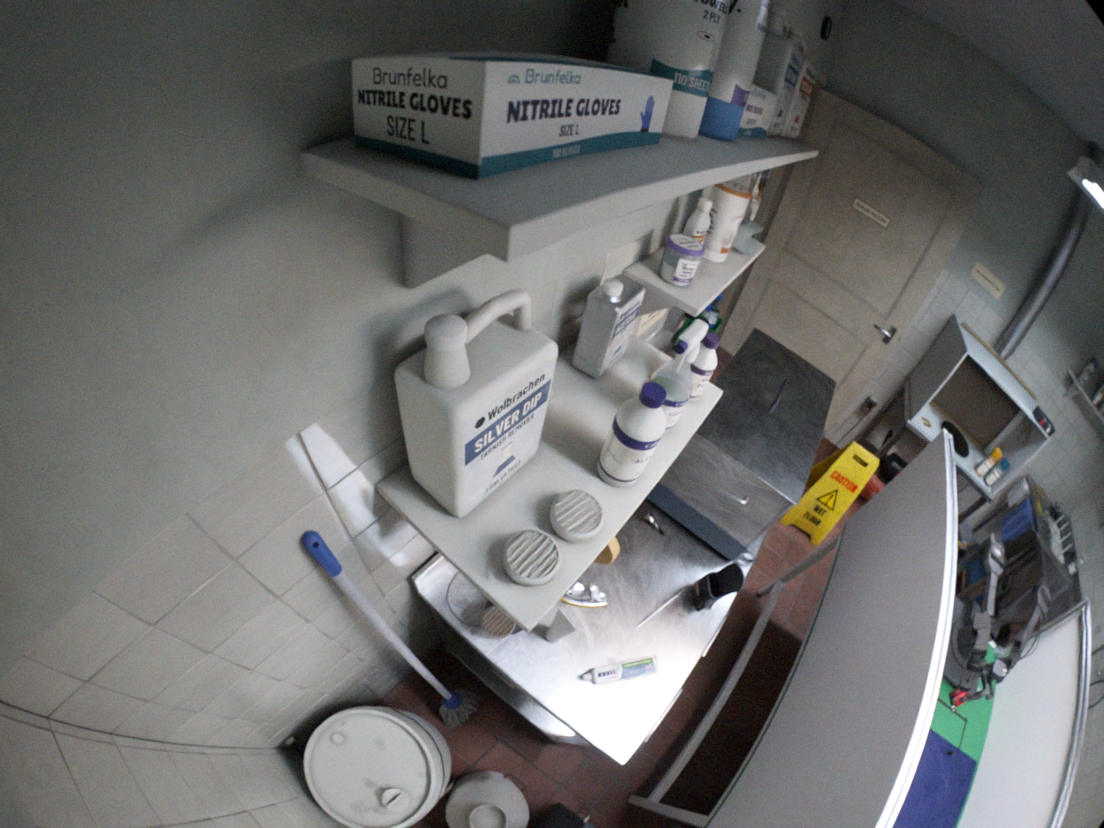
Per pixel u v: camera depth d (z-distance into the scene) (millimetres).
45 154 103
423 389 434
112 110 126
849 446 1776
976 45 571
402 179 207
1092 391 851
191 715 501
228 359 314
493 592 522
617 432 572
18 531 180
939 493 782
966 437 1638
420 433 489
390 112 214
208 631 457
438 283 473
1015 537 1288
